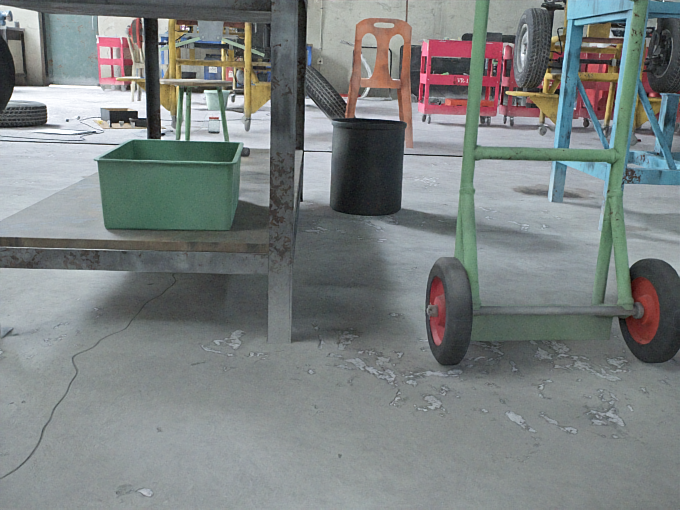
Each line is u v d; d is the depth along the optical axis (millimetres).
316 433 1065
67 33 11155
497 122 7464
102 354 1314
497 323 1446
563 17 11257
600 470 996
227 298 1648
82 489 905
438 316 1302
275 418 1104
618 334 1520
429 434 1075
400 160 2619
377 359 1341
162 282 1745
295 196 1830
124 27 11014
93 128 5250
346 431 1074
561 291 1802
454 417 1130
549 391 1236
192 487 919
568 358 1382
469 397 1201
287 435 1056
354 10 11094
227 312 1557
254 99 5434
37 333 1399
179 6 1268
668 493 948
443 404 1172
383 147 2546
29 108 5118
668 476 988
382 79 4718
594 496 934
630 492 947
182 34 5712
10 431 1036
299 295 1689
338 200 2631
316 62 11275
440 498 917
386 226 2448
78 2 1259
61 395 1150
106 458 977
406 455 1014
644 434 1101
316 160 4022
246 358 1321
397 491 928
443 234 2365
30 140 4417
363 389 1215
